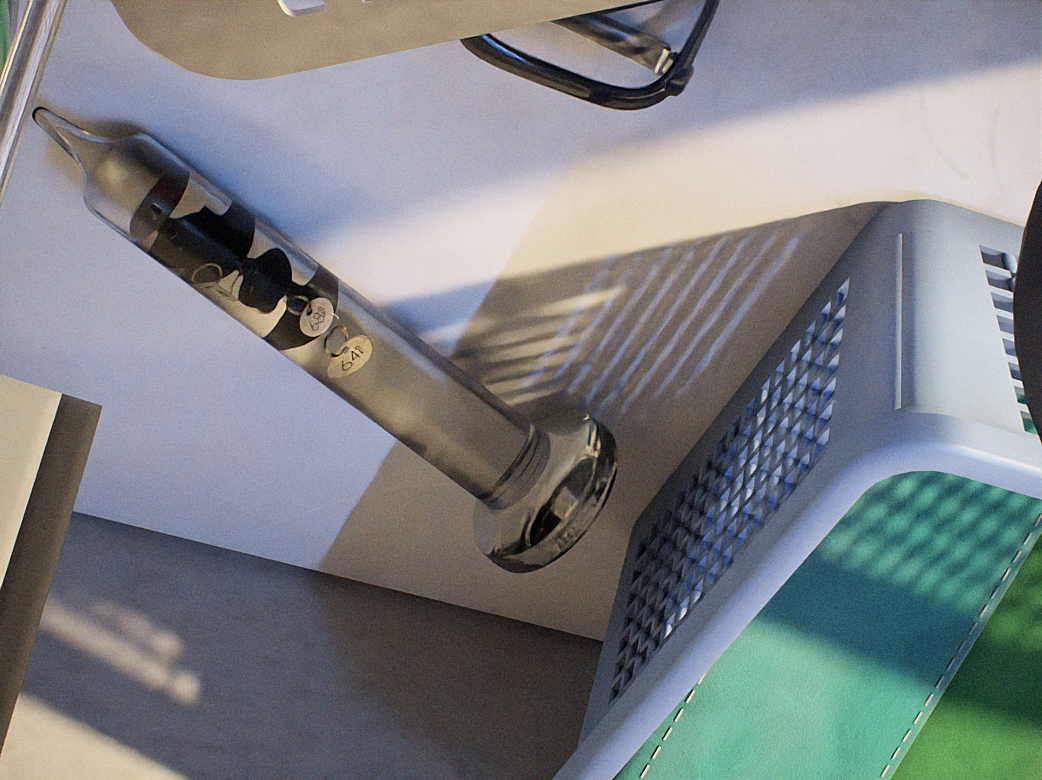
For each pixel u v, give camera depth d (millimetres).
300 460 738
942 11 598
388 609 786
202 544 775
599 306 682
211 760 734
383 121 632
